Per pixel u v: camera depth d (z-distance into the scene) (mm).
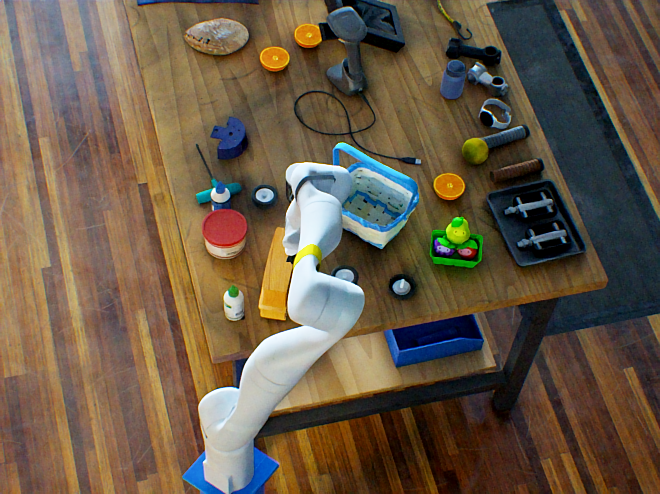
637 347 3821
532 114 3195
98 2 4472
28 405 3639
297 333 2166
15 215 3983
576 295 3905
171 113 3150
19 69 4296
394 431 3642
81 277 3873
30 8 4444
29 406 3638
